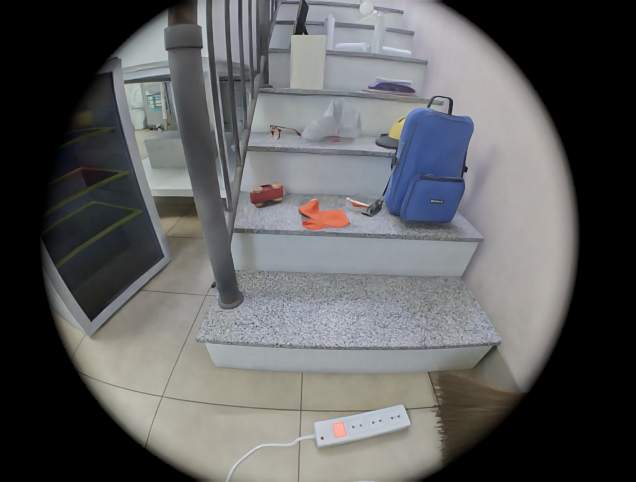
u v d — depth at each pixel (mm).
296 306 679
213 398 609
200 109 391
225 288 625
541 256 517
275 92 922
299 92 922
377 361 650
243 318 636
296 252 755
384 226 727
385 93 953
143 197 863
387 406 610
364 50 1063
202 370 674
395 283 772
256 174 873
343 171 862
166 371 659
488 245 723
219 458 485
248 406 600
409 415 587
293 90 918
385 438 540
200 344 747
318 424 541
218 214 510
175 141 1438
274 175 875
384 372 690
